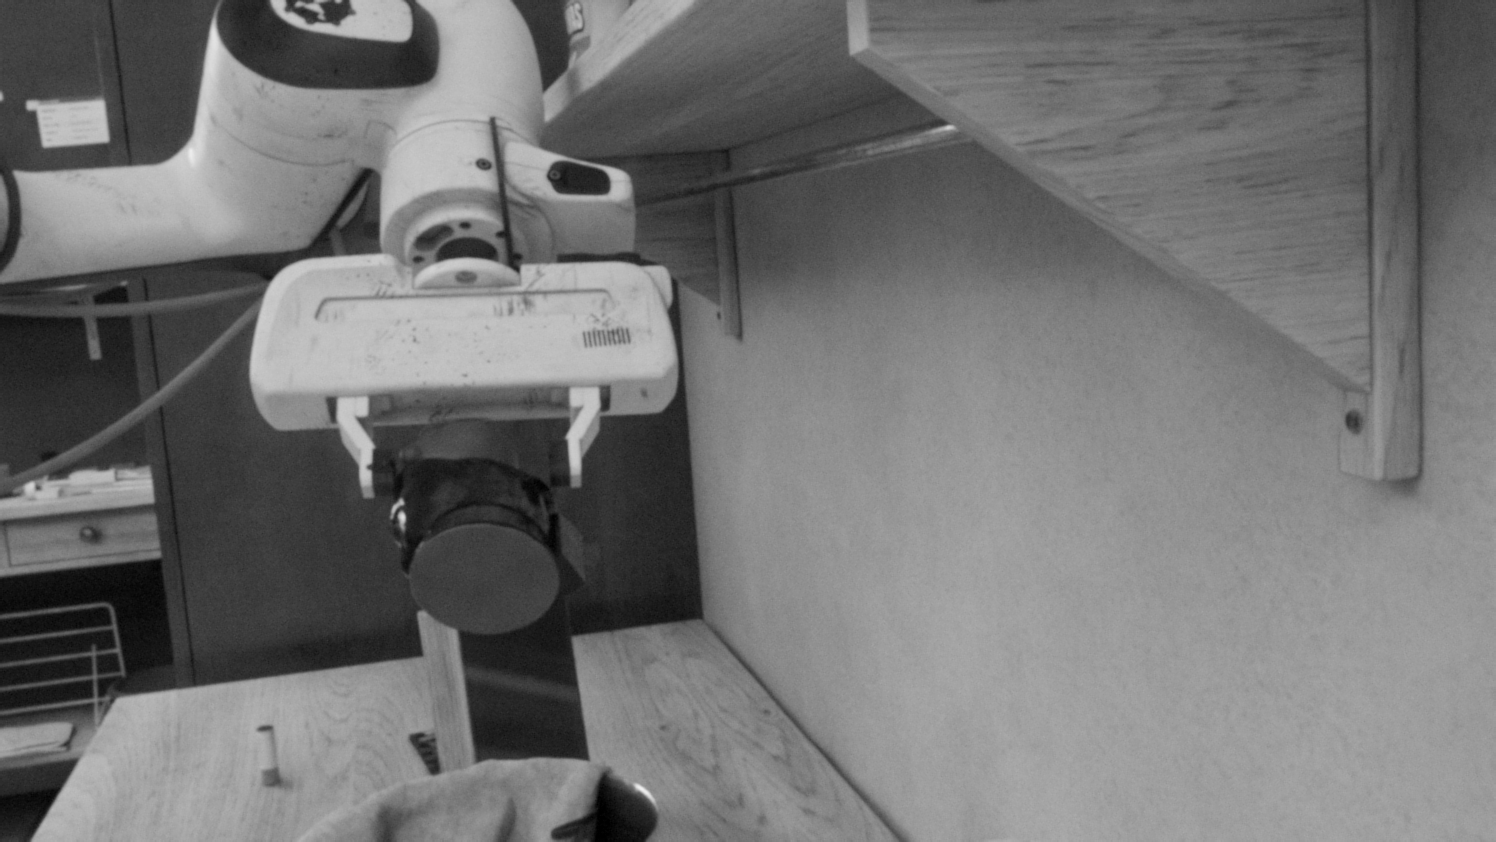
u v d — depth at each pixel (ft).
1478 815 1.583
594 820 2.555
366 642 5.420
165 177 2.602
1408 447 1.600
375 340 2.261
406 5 2.479
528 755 3.596
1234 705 2.038
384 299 2.319
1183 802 2.204
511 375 2.253
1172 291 2.088
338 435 5.313
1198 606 2.105
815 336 3.851
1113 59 1.468
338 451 5.319
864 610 3.674
